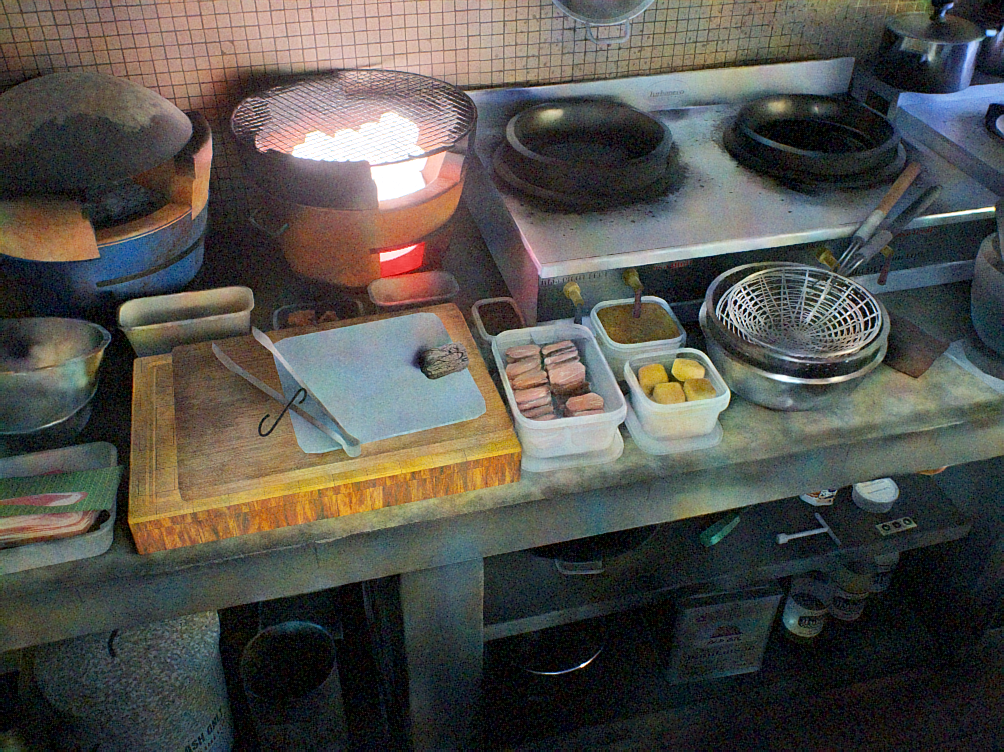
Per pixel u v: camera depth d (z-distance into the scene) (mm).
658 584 1693
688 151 1825
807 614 1862
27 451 1372
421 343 1463
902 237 1658
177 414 1331
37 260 1465
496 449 1311
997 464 1732
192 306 1544
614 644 1973
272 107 1695
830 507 1848
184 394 1367
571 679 1807
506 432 1316
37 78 1504
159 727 1534
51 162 1400
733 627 1815
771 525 1809
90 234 1434
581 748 1859
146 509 1214
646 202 1657
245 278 1773
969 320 1689
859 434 1442
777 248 1599
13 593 1186
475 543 1346
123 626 1263
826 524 1802
